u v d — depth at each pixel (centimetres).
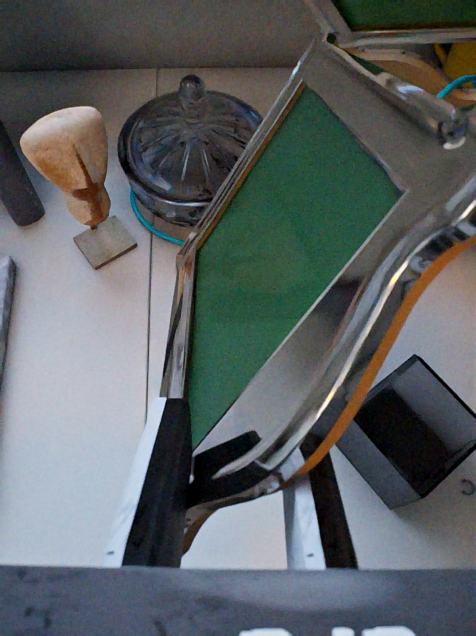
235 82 64.0
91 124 40.6
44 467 42.1
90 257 50.9
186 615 6.2
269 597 6.4
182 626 6.0
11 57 62.4
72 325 48.1
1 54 61.9
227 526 40.5
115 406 44.7
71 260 51.3
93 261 50.7
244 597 6.4
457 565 39.7
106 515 40.6
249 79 64.3
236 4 58.2
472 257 53.0
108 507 40.9
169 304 49.4
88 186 41.9
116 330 48.0
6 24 58.5
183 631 6.0
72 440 43.2
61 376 45.8
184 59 64.3
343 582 6.6
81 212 45.4
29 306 48.8
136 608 6.2
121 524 8.8
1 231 52.7
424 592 6.4
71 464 42.3
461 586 6.5
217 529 40.4
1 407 44.3
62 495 41.2
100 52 62.6
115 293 49.8
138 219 53.9
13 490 41.2
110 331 47.9
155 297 49.7
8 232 52.6
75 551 39.3
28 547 39.3
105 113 60.8
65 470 42.1
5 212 53.8
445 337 48.7
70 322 48.2
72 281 50.2
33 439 43.1
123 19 59.0
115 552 8.2
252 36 61.9
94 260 50.7
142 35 61.0
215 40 62.1
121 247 51.5
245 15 59.4
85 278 50.4
